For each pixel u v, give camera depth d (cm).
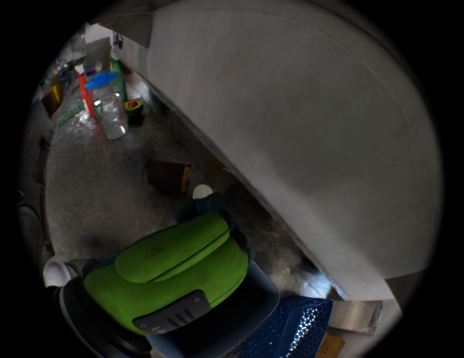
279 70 11.6
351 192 13.1
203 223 5.8
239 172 28.0
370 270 12.6
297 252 25.6
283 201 24.6
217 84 19.3
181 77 23.9
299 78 10.7
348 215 14.7
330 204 16.8
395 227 7.5
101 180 23.8
